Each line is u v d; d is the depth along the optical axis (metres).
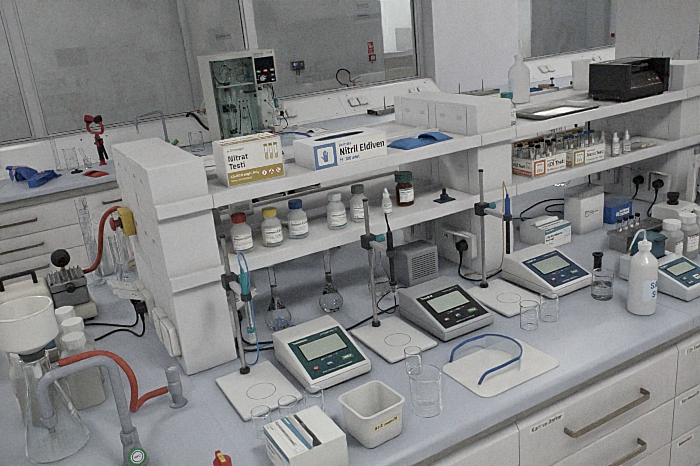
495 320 1.834
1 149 4.516
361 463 1.310
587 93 2.559
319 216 2.005
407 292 1.865
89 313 2.075
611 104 2.330
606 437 1.741
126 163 1.739
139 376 1.724
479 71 6.367
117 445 1.445
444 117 2.117
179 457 1.384
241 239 1.742
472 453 1.487
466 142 1.954
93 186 4.214
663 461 1.919
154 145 1.826
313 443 1.298
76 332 1.594
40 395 1.236
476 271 2.165
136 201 1.741
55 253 2.114
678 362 1.831
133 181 1.711
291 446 1.263
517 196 2.935
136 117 4.627
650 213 2.437
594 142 2.369
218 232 1.925
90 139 4.757
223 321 1.713
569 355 1.622
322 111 5.547
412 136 2.108
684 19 3.473
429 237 2.345
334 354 1.623
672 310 1.792
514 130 2.039
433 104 2.151
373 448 1.351
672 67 2.457
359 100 5.708
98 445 1.451
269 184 1.664
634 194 2.740
